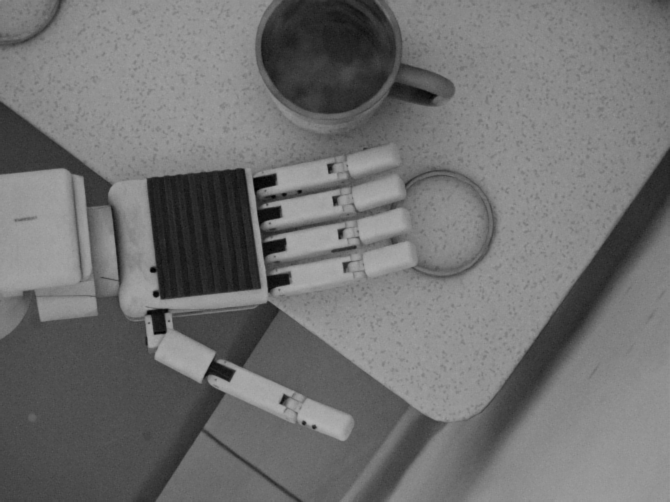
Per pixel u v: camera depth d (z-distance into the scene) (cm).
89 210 82.7
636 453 56.5
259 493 162.3
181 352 81.7
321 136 88.4
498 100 88.5
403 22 88.6
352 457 162.4
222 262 82.9
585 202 88.3
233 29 88.6
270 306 114.9
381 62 87.4
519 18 88.7
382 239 83.9
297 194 88.3
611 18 88.7
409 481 117.0
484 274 88.1
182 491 162.3
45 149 115.0
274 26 82.2
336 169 85.3
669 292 71.4
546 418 79.9
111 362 114.4
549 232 88.2
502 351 87.9
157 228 83.0
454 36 88.6
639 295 78.4
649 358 65.8
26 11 88.7
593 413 69.2
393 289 88.1
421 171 88.3
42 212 78.3
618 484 55.9
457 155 88.4
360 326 88.0
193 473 162.4
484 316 88.0
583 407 72.4
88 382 114.3
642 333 71.0
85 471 114.1
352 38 87.9
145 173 88.3
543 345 99.3
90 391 114.3
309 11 84.9
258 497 162.3
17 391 114.3
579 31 88.6
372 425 162.6
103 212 82.4
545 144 88.4
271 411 81.3
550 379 87.4
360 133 88.4
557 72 88.5
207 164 88.3
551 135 88.4
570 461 66.8
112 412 114.2
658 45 88.6
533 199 88.3
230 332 114.5
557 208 88.2
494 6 88.7
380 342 88.0
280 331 163.0
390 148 84.0
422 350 87.9
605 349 77.3
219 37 88.6
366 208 84.5
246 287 82.6
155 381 114.3
